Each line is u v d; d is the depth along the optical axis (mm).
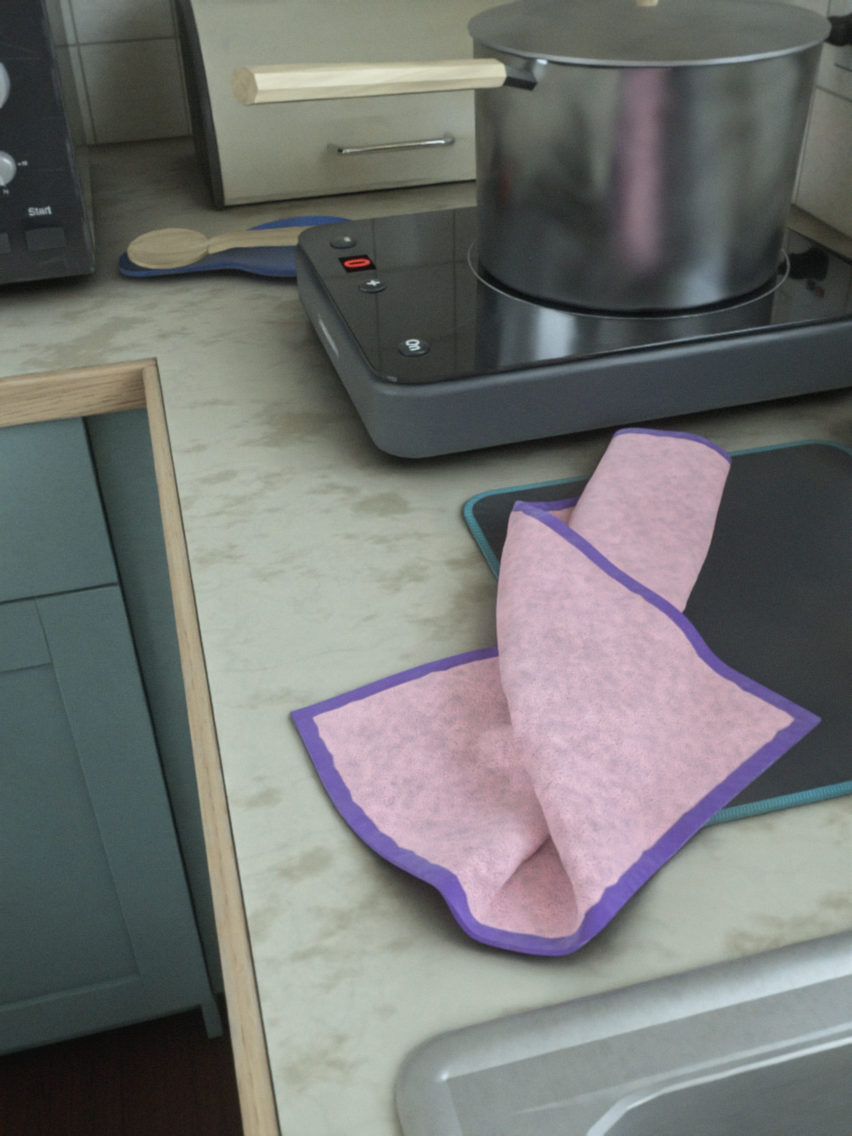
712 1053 382
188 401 786
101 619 976
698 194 680
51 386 826
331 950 422
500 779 485
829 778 481
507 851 438
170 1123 1301
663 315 724
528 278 744
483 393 673
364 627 577
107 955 1235
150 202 1141
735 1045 384
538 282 740
